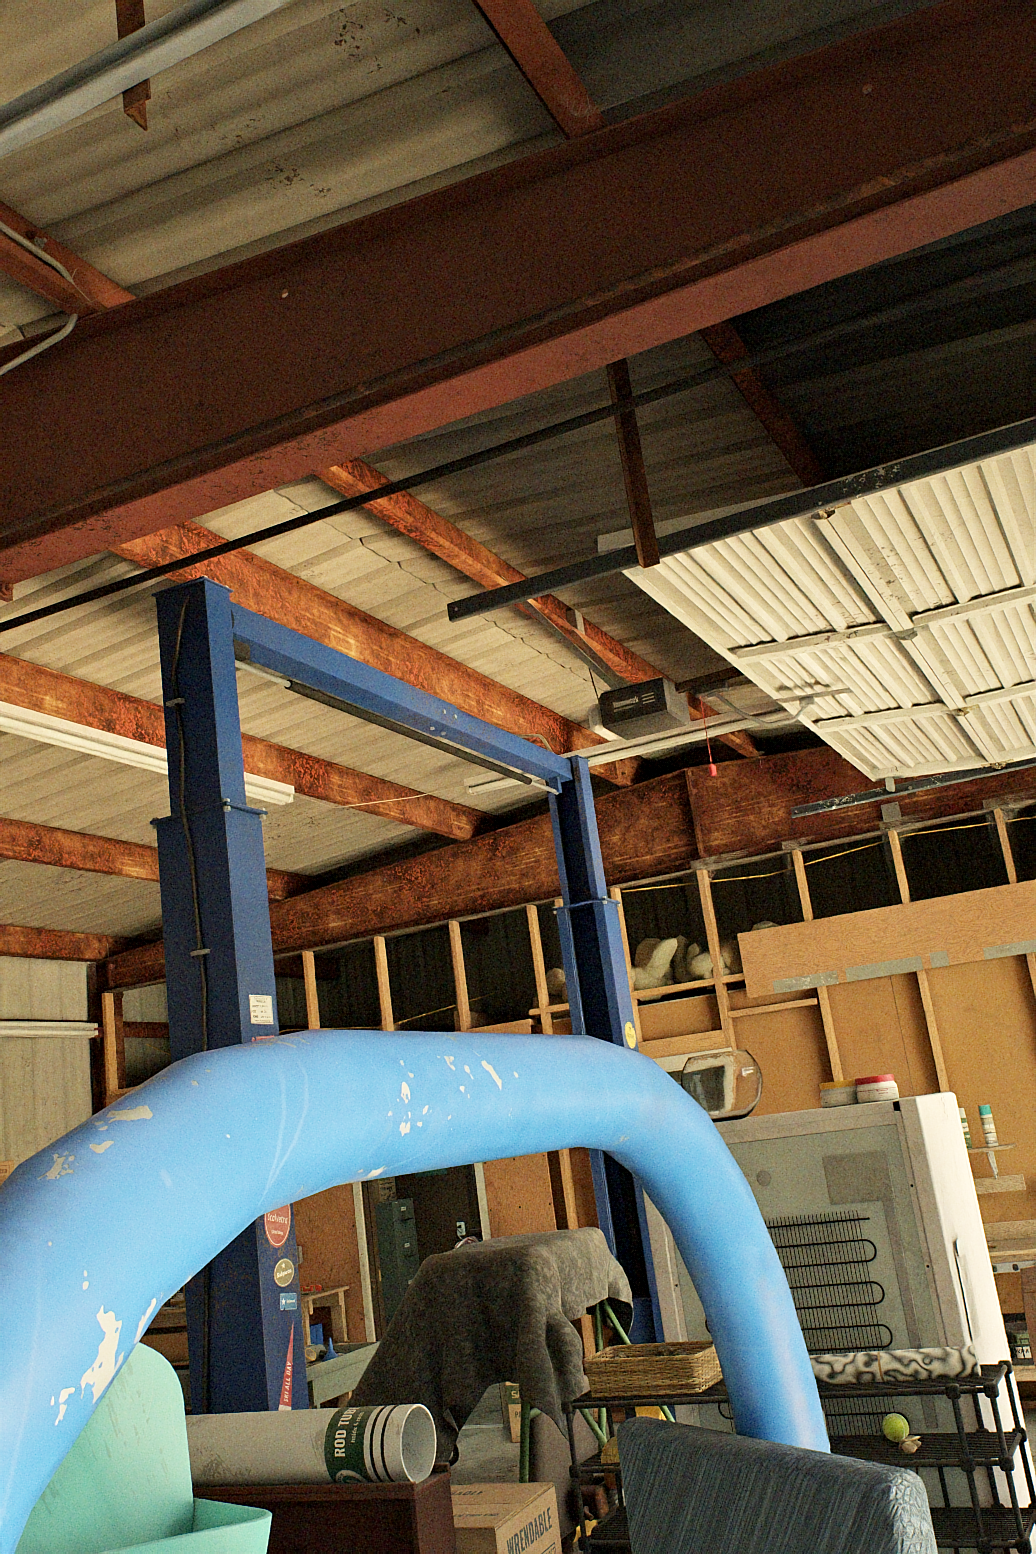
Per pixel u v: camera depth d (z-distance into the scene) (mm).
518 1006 13033
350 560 5737
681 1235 711
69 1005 10729
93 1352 293
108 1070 10620
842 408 4677
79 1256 300
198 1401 3898
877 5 2968
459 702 7056
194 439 3404
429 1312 5024
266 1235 3948
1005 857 8010
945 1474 3645
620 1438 798
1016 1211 7747
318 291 3310
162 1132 338
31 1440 274
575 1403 3786
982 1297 4018
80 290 3465
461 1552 3358
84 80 1937
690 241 2886
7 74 2990
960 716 5853
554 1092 528
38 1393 278
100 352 3600
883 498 3694
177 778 4365
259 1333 3849
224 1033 4077
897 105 2734
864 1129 3881
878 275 3909
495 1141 492
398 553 5739
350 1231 9448
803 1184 3928
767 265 2742
